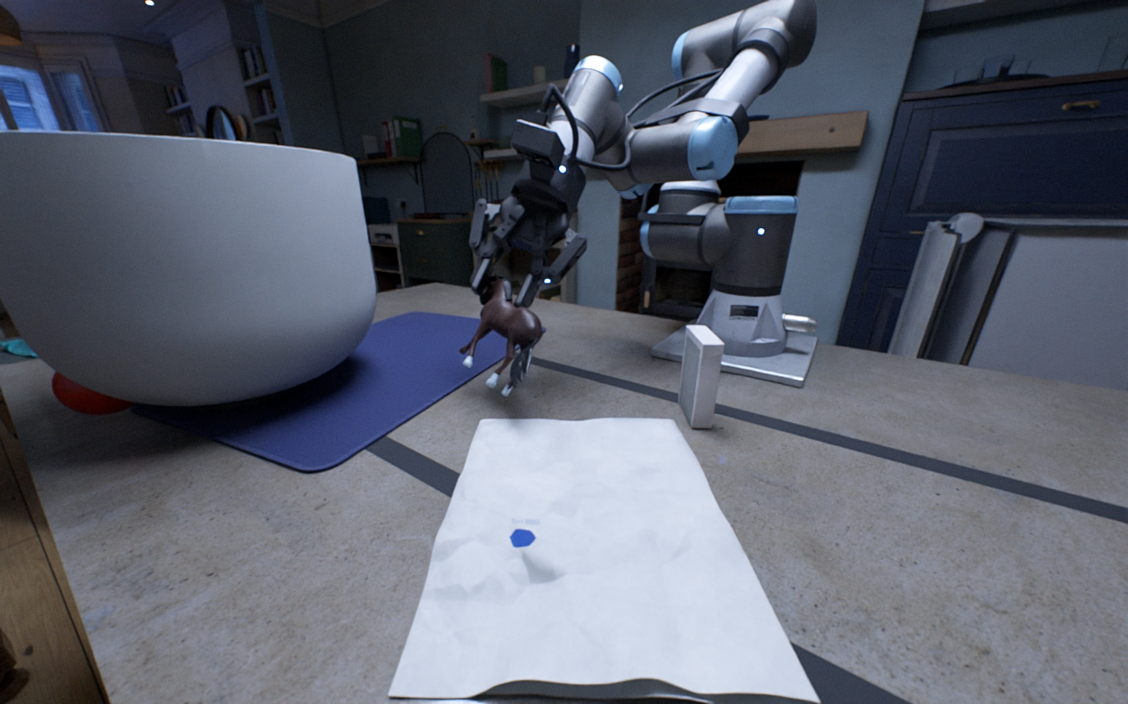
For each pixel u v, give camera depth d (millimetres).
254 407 447
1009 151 1432
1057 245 978
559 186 438
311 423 416
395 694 188
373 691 191
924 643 211
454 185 3344
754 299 550
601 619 209
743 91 466
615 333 707
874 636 214
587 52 2237
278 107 3705
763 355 560
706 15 1892
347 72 3759
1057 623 221
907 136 1560
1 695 814
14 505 1351
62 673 868
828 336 2015
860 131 1584
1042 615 225
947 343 1276
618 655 192
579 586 227
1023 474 340
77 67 5065
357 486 329
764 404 459
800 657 205
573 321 778
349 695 190
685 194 598
